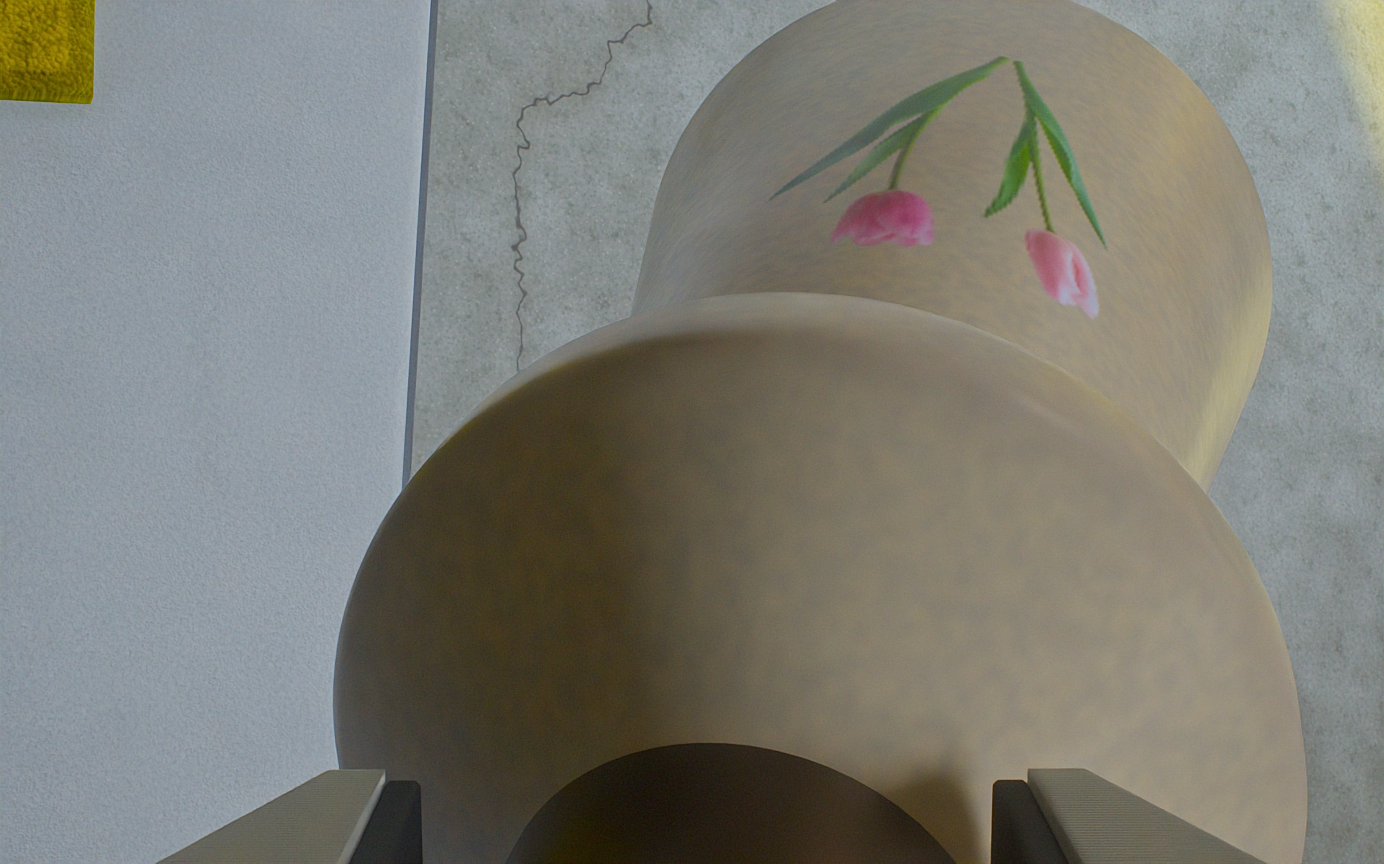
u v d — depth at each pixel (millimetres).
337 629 410
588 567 114
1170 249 177
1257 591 118
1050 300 155
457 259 1407
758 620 109
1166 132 193
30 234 401
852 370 113
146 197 414
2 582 383
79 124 411
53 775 379
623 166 1485
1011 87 185
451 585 120
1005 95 183
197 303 413
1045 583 110
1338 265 1789
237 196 423
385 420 425
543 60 1476
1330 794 1640
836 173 170
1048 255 160
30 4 408
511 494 118
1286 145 1796
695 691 109
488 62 1455
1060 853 94
